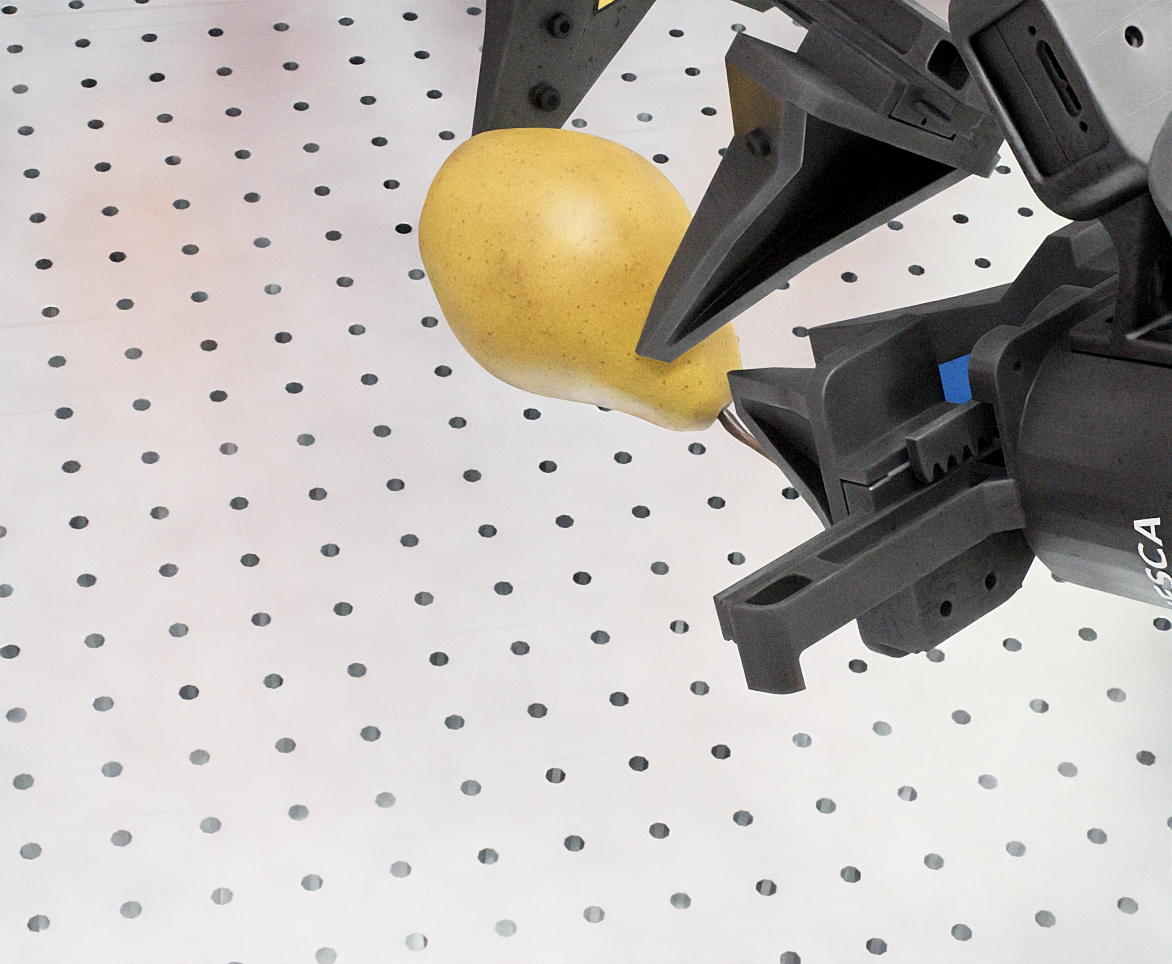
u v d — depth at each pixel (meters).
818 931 0.753
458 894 0.754
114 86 1.000
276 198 0.961
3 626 0.811
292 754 0.784
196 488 0.857
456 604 0.830
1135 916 0.764
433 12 1.046
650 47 1.040
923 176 0.565
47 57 1.009
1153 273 0.459
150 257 0.934
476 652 0.817
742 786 0.788
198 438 0.873
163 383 0.890
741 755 0.796
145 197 0.956
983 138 0.548
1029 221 0.981
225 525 0.847
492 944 0.743
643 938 0.747
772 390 0.539
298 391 0.898
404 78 1.015
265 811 0.769
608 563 0.847
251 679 0.803
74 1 1.036
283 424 0.880
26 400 0.880
